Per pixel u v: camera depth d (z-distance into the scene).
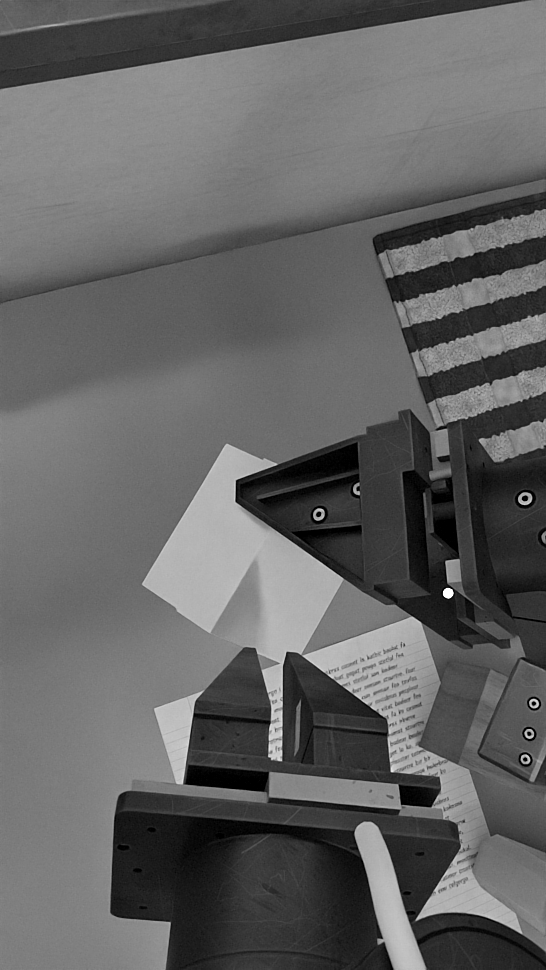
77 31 0.326
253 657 0.330
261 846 0.230
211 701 0.259
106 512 0.579
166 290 0.608
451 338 0.645
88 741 0.557
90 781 0.554
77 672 0.561
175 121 0.459
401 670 0.606
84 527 0.574
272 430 0.611
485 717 0.544
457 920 0.155
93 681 0.562
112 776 0.557
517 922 0.600
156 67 0.405
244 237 0.663
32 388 0.579
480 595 0.302
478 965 0.151
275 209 0.626
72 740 0.555
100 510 0.578
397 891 0.148
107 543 0.576
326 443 0.618
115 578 0.574
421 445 0.323
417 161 0.621
